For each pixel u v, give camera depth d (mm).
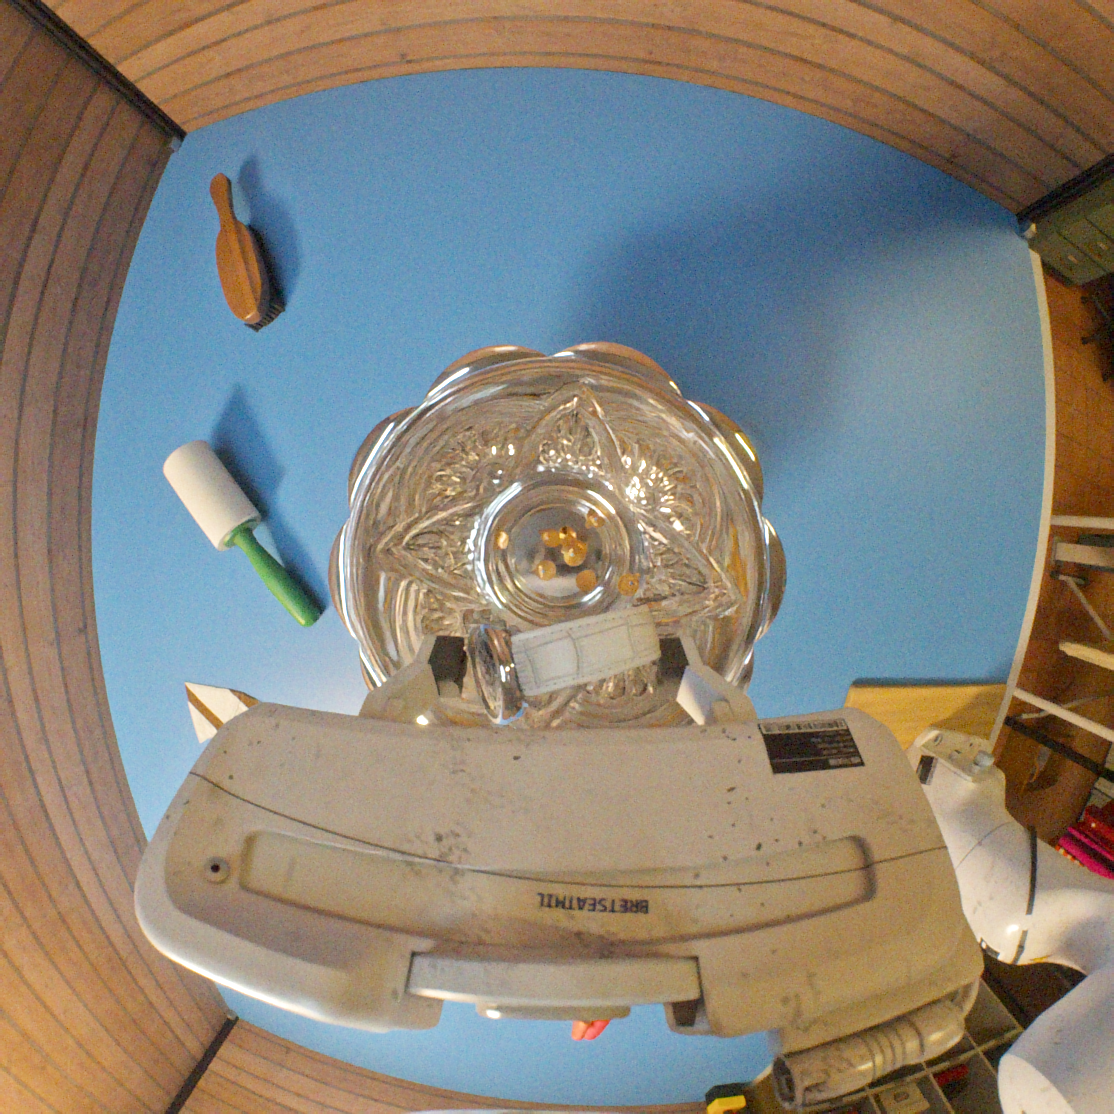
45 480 312
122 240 328
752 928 56
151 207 345
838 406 332
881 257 311
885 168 296
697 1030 50
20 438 269
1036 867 154
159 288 356
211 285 352
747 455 178
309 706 388
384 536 222
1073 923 106
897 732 346
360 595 198
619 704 239
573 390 206
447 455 240
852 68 216
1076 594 1028
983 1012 708
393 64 298
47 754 300
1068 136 146
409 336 348
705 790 83
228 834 67
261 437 364
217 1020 457
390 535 226
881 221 306
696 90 303
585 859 71
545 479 284
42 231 218
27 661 291
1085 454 1050
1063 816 1209
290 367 356
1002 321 303
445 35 264
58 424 318
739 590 202
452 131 324
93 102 194
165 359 363
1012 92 147
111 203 288
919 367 321
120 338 364
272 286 337
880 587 344
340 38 250
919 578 341
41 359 274
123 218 315
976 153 237
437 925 59
